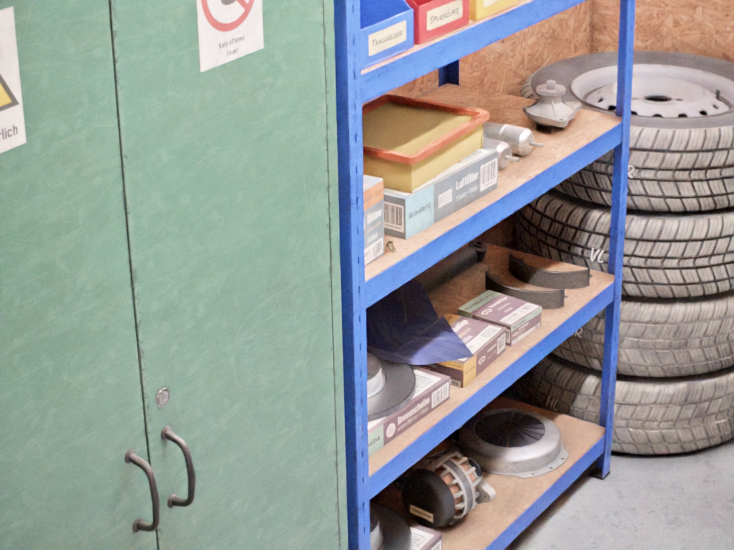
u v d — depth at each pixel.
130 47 1.809
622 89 3.079
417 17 2.365
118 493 1.985
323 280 2.279
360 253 2.348
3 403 1.766
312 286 2.258
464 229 2.615
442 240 2.560
